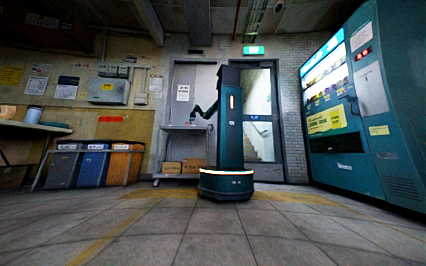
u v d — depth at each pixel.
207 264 0.474
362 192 1.267
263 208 0.951
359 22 1.365
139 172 1.937
